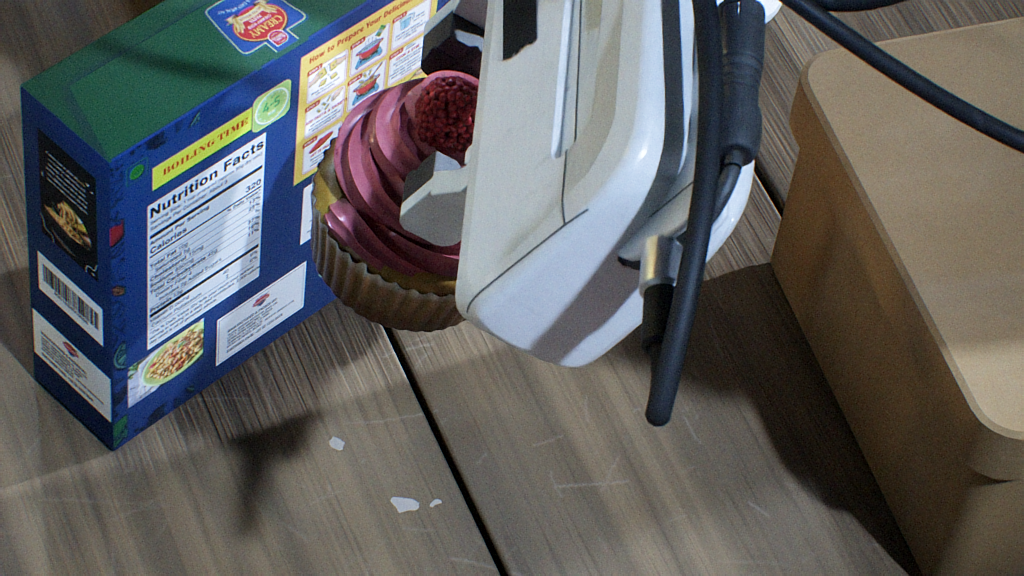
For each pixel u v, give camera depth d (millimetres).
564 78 678
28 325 867
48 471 834
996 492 793
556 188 652
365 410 860
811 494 856
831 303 865
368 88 818
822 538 846
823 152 834
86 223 770
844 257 848
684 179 633
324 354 872
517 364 877
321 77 794
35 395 851
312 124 807
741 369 885
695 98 645
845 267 849
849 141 827
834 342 868
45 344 834
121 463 838
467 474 848
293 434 851
